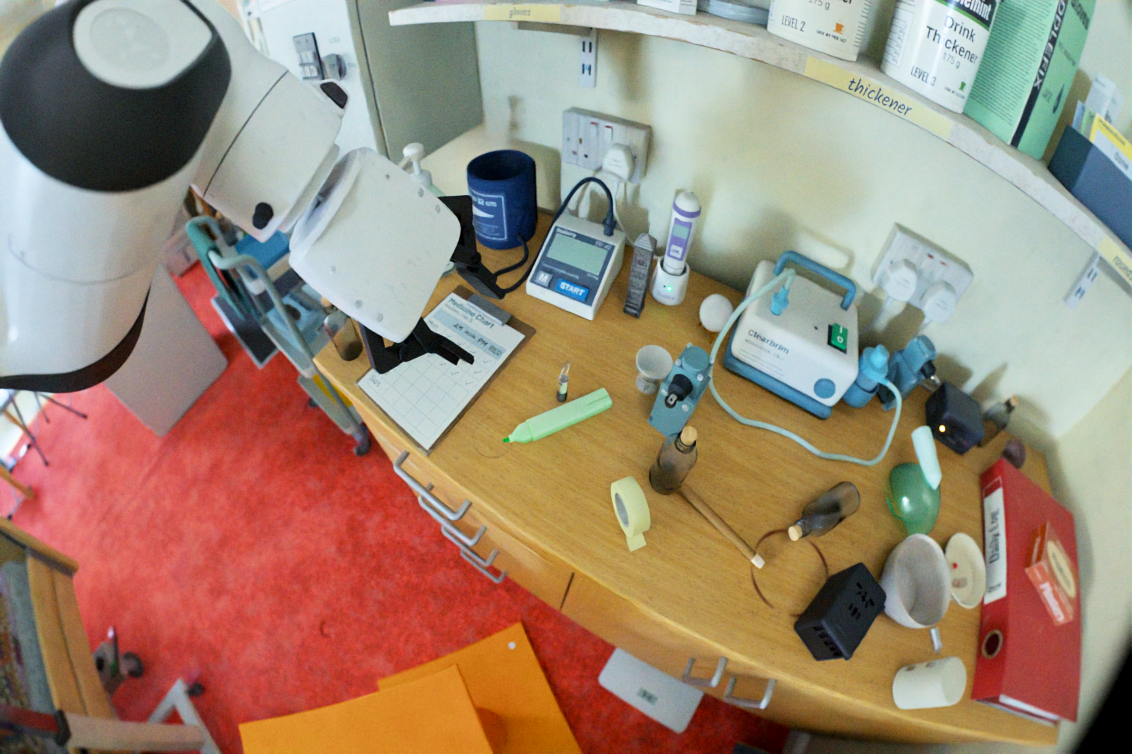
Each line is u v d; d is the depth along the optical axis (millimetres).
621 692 800
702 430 439
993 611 186
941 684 145
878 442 392
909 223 372
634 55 491
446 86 606
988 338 342
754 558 325
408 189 249
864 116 347
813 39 221
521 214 641
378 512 1192
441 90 600
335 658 864
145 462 1230
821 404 418
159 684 657
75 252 73
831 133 388
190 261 2165
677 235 505
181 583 925
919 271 369
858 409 430
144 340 1158
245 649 830
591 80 542
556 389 490
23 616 304
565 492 402
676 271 549
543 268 585
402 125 561
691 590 321
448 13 361
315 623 928
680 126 518
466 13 351
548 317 571
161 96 81
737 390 471
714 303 492
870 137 356
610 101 558
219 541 1061
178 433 1348
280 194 174
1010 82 137
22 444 1138
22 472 1019
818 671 241
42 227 59
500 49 603
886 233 402
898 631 238
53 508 956
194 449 1303
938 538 288
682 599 317
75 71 52
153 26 80
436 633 943
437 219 270
